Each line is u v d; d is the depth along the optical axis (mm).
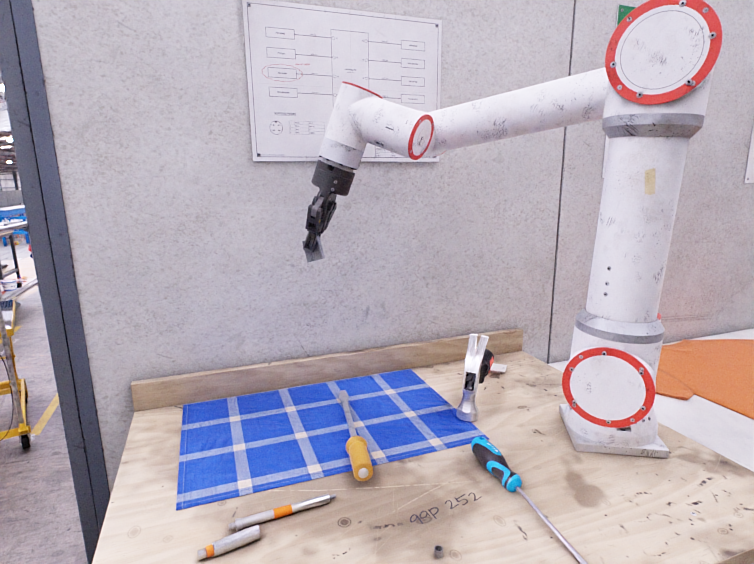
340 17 951
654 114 561
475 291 1204
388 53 999
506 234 1200
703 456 779
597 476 730
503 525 629
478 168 1134
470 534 613
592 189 1266
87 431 947
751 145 1437
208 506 672
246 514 655
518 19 1089
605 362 643
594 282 660
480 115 820
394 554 582
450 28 1038
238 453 800
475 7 1048
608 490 697
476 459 777
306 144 979
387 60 1001
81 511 978
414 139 795
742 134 1419
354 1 957
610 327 637
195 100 895
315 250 938
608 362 641
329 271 1057
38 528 1839
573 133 1207
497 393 1016
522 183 1185
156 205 909
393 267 1110
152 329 953
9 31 779
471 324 1220
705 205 1427
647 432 780
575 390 671
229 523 638
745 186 1471
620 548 588
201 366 1002
